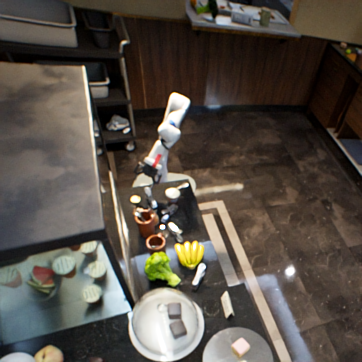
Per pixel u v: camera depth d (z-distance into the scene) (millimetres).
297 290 2289
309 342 2116
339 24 2680
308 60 2925
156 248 1309
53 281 1010
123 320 979
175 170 2561
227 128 3029
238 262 2273
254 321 1101
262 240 2426
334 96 3006
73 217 644
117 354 924
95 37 1737
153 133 2733
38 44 1650
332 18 2605
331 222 2721
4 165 660
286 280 2306
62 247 642
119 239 1186
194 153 2722
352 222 2795
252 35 2350
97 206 674
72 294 1032
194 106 2945
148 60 2347
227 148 2866
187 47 2380
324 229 2656
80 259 1102
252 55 2669
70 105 819
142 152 2576
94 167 727
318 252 2514
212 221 2392
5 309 939
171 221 1501
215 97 2947
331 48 2775
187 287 1357
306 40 2712
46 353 798
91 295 993
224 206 2496
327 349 2126
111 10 1966
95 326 944
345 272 2488
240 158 2837
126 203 1485
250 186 2683
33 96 799
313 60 2944
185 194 1606
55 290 1010
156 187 1582
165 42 2275
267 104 3281
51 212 635
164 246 1347
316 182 2940
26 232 596
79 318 1001
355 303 2369
